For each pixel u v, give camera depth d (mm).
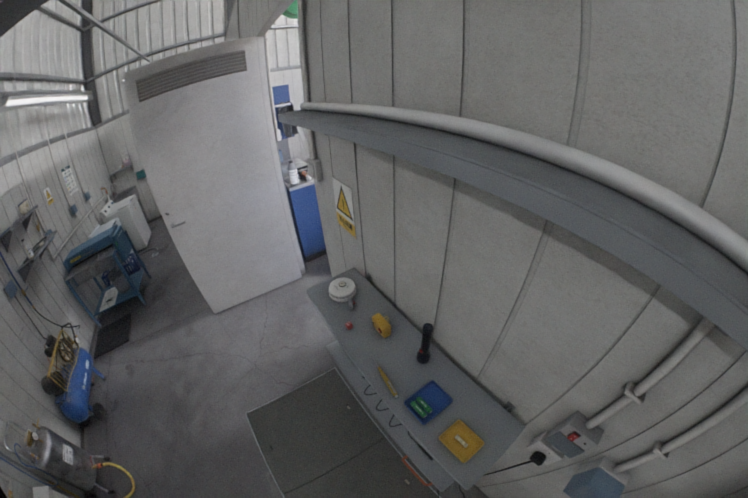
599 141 231
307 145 5297
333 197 990
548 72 245
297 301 2238
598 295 293
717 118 91
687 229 132
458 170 260
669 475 147
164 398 1252
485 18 270
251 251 2033
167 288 2266
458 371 626
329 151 871
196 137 1355
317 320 2066
